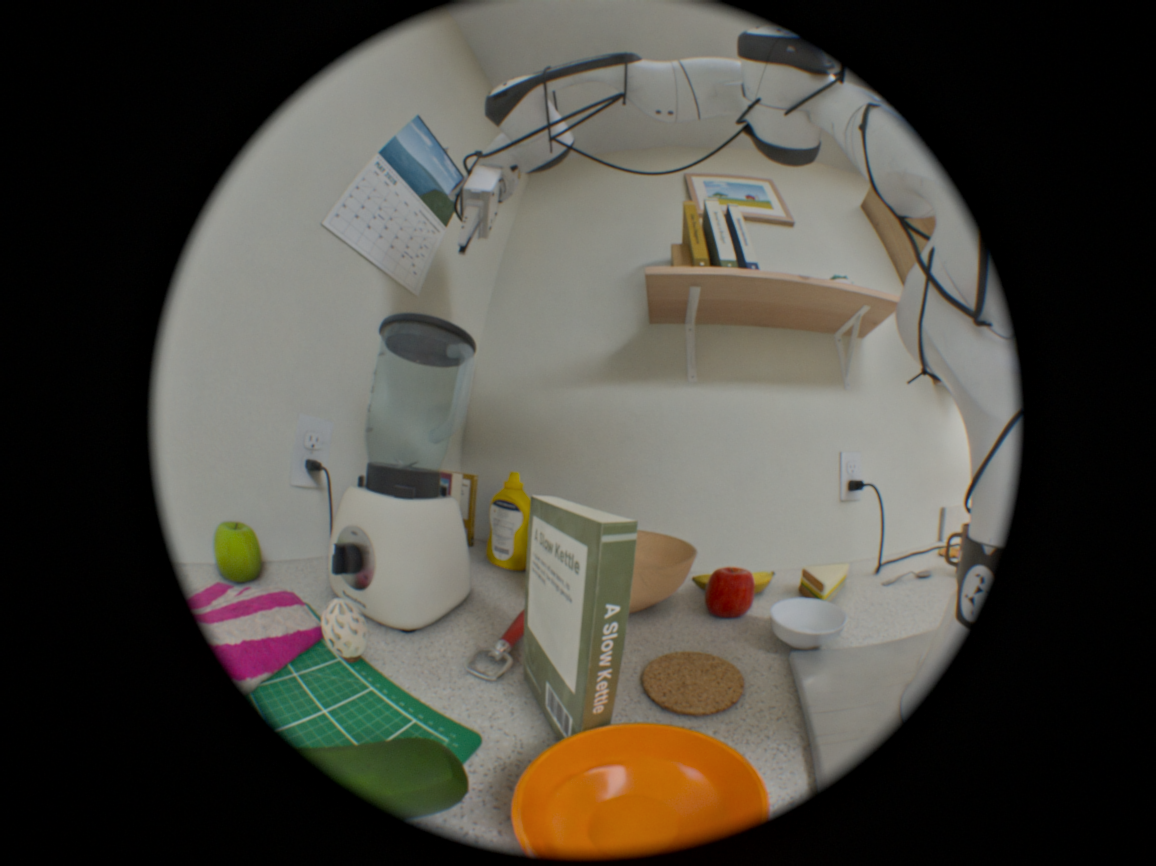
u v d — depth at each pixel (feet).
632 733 0.320
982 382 0.176
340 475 1.202
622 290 2.275
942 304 0.266
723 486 1.776
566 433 2.144
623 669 0.683
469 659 0.625
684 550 1.379
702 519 1.769
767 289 1.457
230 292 0.468
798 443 1.677
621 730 0.324
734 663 0.644
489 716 0.418
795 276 1.305
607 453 2.034
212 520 0.416
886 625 0.507
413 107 1.023
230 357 0.541
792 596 1.073
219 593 0.239
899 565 0.971
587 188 2.709
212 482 0.450
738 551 1.652
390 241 1.353
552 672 0.456
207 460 0.435
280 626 0.322
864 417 1.534
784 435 1.719
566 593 0.460
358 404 1.336
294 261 0.769
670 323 2.094
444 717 0.367
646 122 2.280
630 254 2.337
